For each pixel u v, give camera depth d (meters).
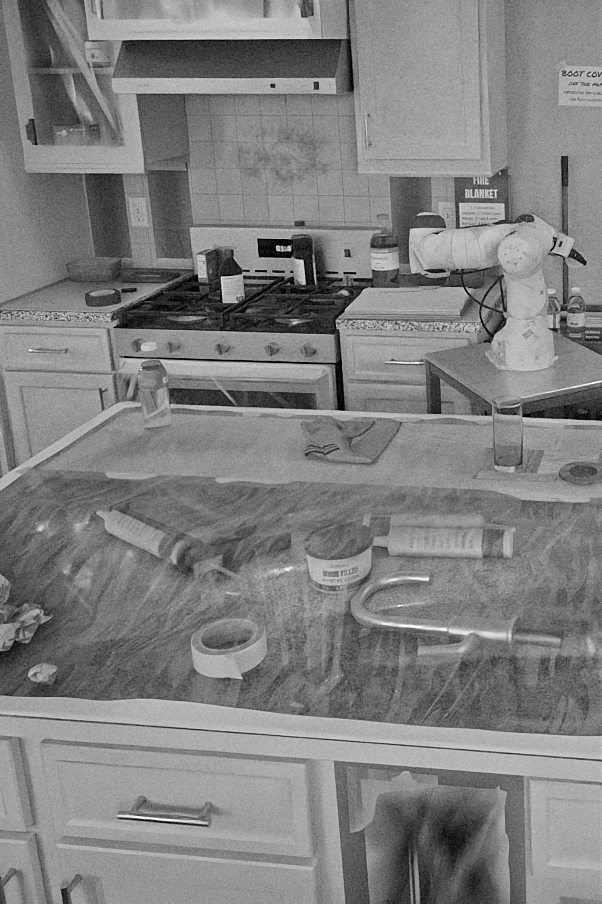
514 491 1.967
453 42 3.208
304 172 3.730
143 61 3.245
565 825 1.295
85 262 3.872
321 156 3.707
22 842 1.409
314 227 3.730
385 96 3.276
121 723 1.310
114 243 3.886
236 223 3.812
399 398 3.233
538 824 1.299
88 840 1.410
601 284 3.718
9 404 3.404
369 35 3.229
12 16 3.369
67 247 3.757
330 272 3.738
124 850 1.393
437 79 3.241
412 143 3.309
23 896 1.433
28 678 1.402
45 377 3.361
